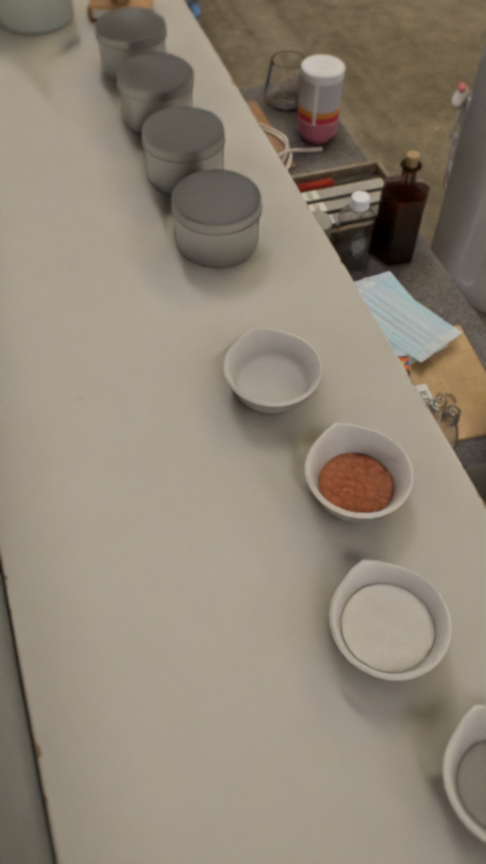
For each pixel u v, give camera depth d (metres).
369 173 1.484
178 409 0.494
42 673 0.394
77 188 0.621
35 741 0.375
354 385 0.508
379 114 3.193
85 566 0.430
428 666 0.375
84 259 0.573
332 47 3.500
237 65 3.391
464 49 3.523
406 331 1.239
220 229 0.538
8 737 0.320
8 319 0.536
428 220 2.805
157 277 0.563
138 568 0.430
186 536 0.442
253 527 0.446
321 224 1.276
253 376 0.504
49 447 0.475
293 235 0.593
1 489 0.457
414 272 1.360
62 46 0.749
